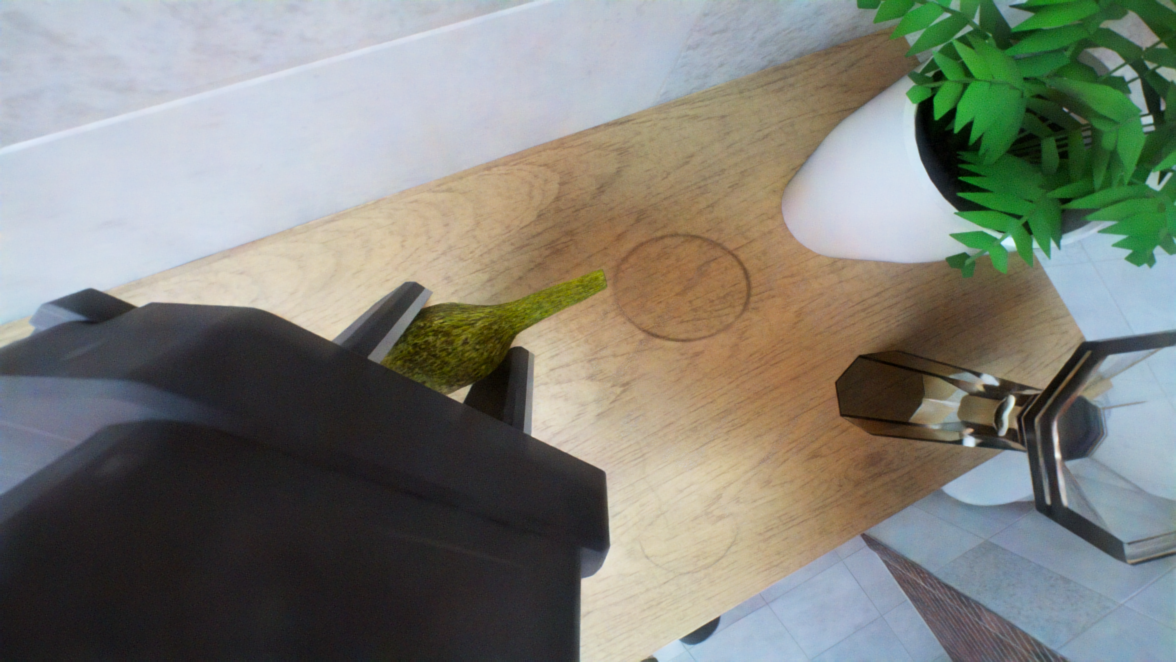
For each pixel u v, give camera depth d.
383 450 0.063
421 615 0.054
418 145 0.197
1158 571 0.853
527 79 0.180
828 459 0.281
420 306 0.118
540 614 0.067
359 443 0.061
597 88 0.212
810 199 0.228
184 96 0.121
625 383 0.257
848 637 1.281
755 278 0.273
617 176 0.257
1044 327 0.313
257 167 0.165
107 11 0.092
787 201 0.261
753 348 0.272
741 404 0.270
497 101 0.187
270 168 0.169
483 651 0.056
